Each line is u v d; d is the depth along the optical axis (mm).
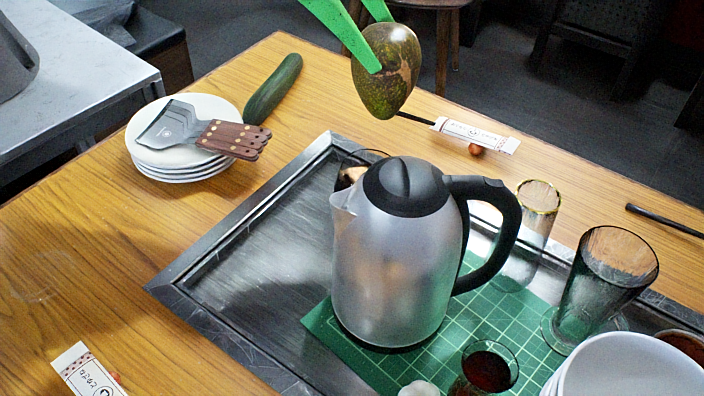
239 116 766
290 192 744
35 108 832
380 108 550
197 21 2396
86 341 574
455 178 487
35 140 792
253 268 663
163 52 1536
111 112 877
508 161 786
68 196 717
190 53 2218
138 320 594
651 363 477
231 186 737
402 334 554
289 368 560
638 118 2002
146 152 722
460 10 2524
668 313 612
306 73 924
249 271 660
